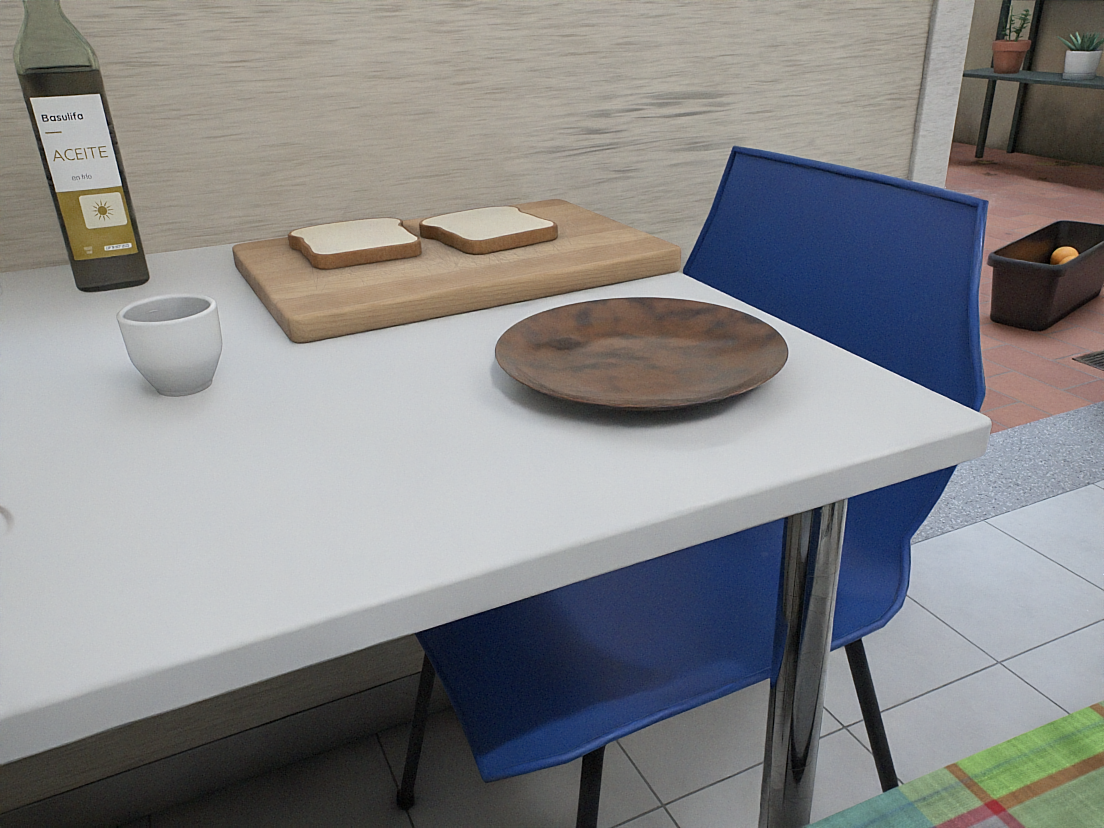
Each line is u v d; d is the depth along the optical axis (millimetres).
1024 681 1390
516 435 555
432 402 602
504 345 640
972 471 1954
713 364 630
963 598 1569
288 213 1003
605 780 1238
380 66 987
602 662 765
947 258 789
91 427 582
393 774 1259
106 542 462
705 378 609
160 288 841
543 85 1073
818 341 680
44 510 492
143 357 597
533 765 655
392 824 1185
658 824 1173
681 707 695
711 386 593
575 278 794
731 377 603
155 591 424
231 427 576
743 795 1210
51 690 367
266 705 1234
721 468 512
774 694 683
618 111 1127
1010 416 2182
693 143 1189
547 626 821
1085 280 2758
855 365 637
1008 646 1459
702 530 484
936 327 805
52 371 667
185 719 1188
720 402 590
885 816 302
